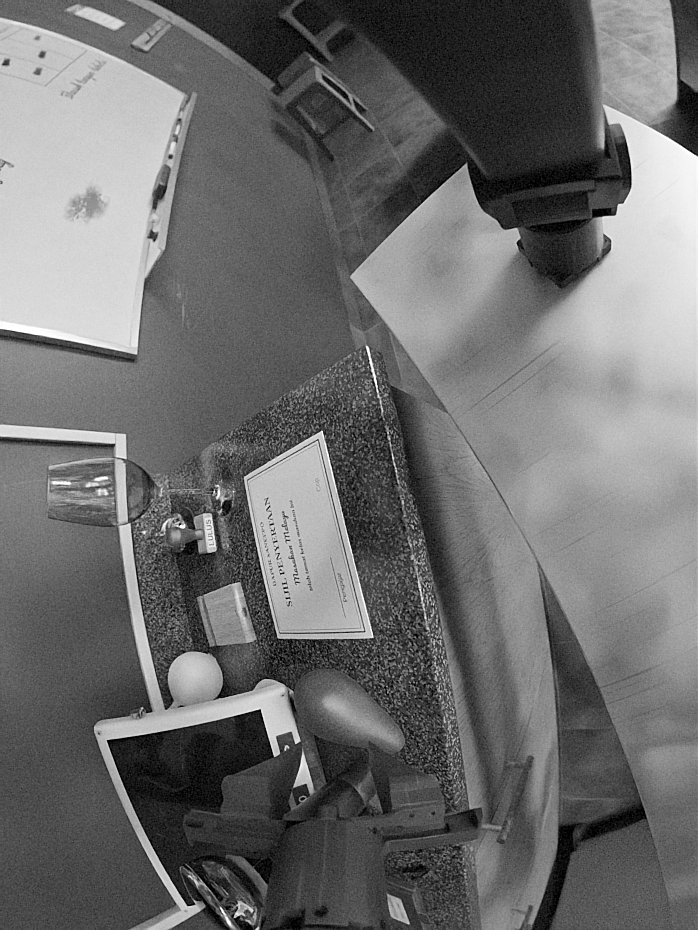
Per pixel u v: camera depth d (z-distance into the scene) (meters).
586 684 0.841
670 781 0.132
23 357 0.402
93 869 0.242
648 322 0.165
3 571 0.333
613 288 0.177
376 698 0.287
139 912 0.242
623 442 0.181
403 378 1.290
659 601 0.162
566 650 0.895
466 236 0.244
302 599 0.347
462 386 0.253
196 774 0.239
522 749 0.471
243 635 0.393
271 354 0.914
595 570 0.191
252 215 0.992
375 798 0.284
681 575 0.155
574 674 0.870
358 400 0.304
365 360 0.300
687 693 0.141
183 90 0.801
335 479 0.321
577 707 0.848
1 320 0.359
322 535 0.328
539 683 0.650
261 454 0.395
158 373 0.621
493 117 0.062
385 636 0.283
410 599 0.269
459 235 0.248
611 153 0.074
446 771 0.238
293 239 1.167
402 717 0.269
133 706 0.425
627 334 0.175
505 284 0.227
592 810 0.737
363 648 0.298
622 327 0.177
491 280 0.234
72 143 0.443
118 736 0.221
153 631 0.482
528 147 0.076
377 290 0.303
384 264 0.298
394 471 0.281
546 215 0.123
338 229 1.520
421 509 0.345
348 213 1.479
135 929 0.211
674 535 0.159
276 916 0.066
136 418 0.566
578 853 0.591
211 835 0.119
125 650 0.449
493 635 0.443
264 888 0.140
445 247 0.257
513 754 0.428
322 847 0.102
